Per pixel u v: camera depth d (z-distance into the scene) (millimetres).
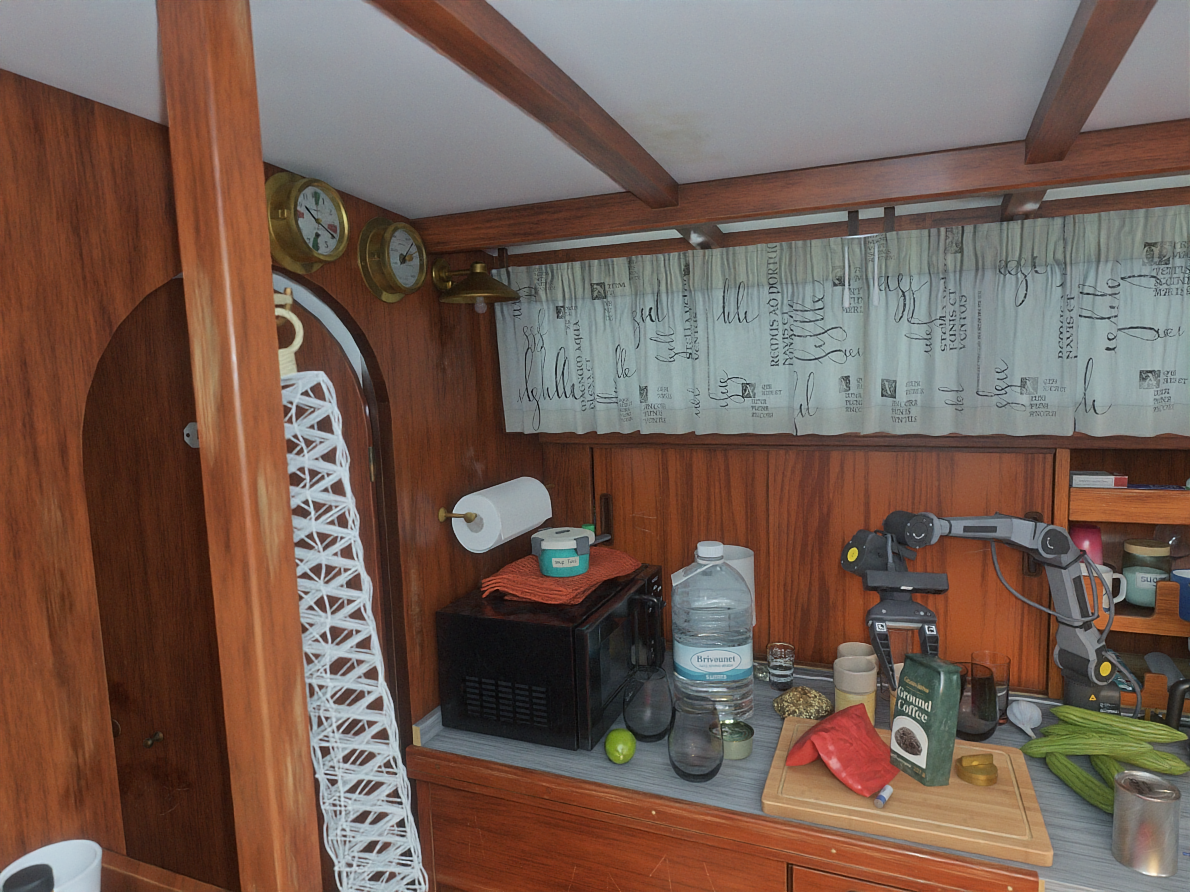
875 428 1392
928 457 1578
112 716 1553
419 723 1444
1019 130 991
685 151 1066
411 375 1425
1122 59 719
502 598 1530
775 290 1399
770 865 1186
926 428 1340
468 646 1443
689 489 1808
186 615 1490
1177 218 1157
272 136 997
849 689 1421
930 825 1108
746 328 1441
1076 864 1046
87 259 865
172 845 1562
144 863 833
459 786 1380
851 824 1135
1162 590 1438
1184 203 1204
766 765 1326
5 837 793
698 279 1442
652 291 1498
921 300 1319
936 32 736
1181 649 1691
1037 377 1264
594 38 739
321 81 829
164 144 952
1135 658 1702
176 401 1438
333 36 727
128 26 699
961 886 1052
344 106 900
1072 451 1729
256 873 686
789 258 1381
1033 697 1544
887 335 1348
